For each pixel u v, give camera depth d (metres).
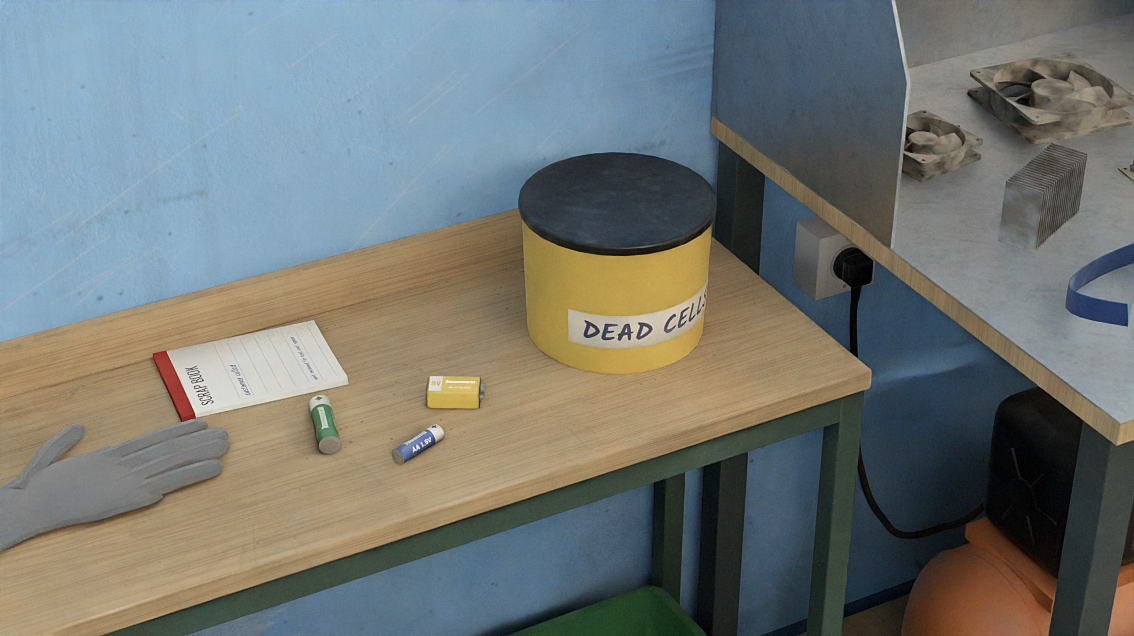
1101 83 2.099
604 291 1.817
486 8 1.894
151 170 1.809
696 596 2.411
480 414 1.813
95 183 1.789
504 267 2.020
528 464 1.753
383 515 1.694
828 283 2.210
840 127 1.876
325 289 1.939
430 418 1.808
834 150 1.895
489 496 1.723
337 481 1.732
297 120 1.855
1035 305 1.777
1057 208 1.864
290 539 1.667
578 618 2.236
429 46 1.884
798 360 1.887
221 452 1.750
